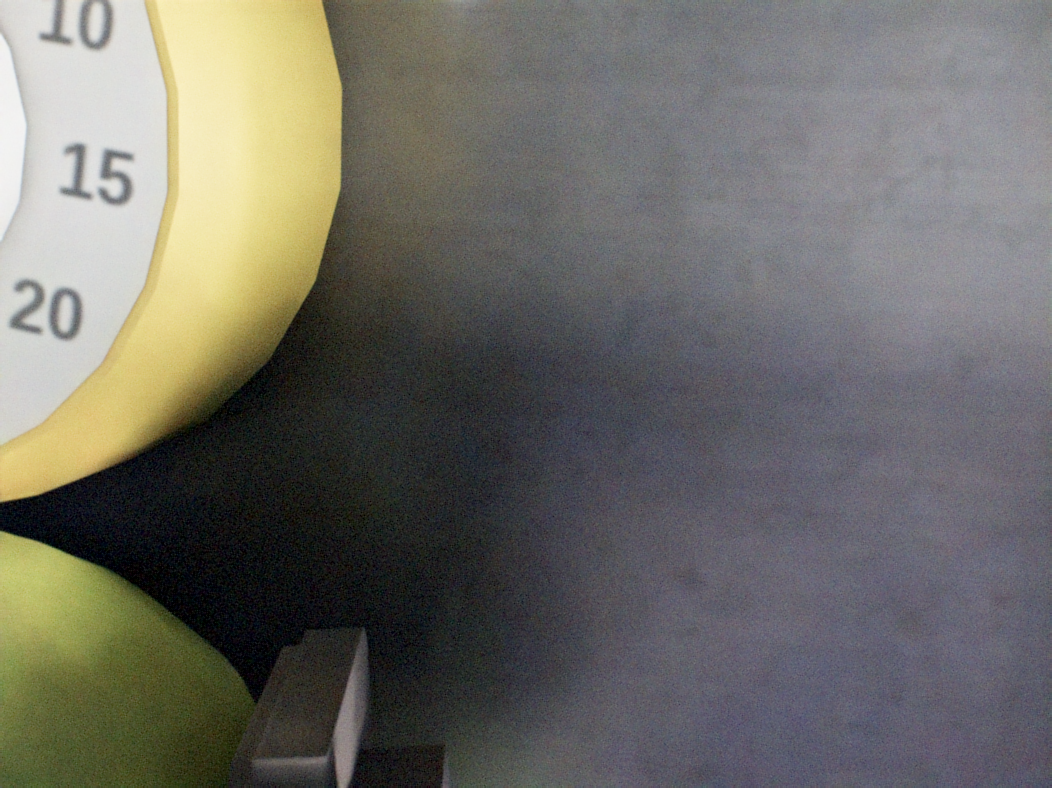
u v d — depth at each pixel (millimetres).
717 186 174
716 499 179
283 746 129
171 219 158
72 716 148
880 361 172
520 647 188
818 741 181
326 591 193
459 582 189
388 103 182
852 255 172
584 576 185
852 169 170
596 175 177
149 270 159
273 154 165
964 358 170
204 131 158
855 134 170
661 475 181
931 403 172
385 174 183
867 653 178
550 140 178
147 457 197
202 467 195
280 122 166
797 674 180
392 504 189
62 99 159
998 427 170
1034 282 167
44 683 149
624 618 184
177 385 168
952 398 171
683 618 182
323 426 190
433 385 186
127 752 149
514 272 181
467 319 184
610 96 176
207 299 163
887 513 175
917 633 176
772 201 173
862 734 179
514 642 188
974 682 175
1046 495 170
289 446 192
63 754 146
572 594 185
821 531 177
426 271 184
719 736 183
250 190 162
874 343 172
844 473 175
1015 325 168
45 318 163
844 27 168
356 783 145
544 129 178
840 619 178
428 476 188
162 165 157
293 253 175
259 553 195
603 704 186
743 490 178
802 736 181
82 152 159
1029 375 169
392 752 152
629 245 178
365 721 160
